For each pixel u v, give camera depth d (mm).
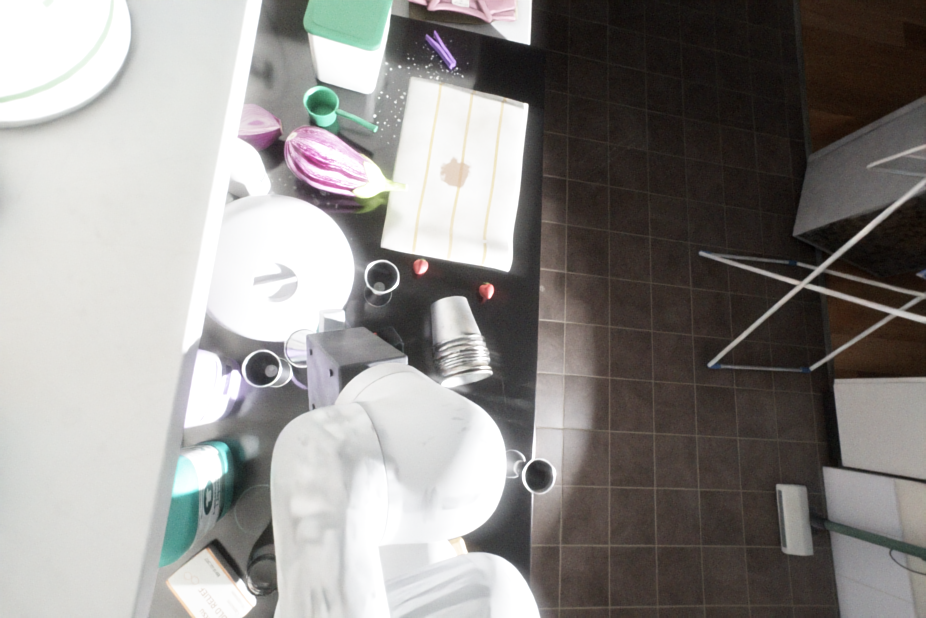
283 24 819
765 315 1631
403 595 221
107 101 228
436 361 698
